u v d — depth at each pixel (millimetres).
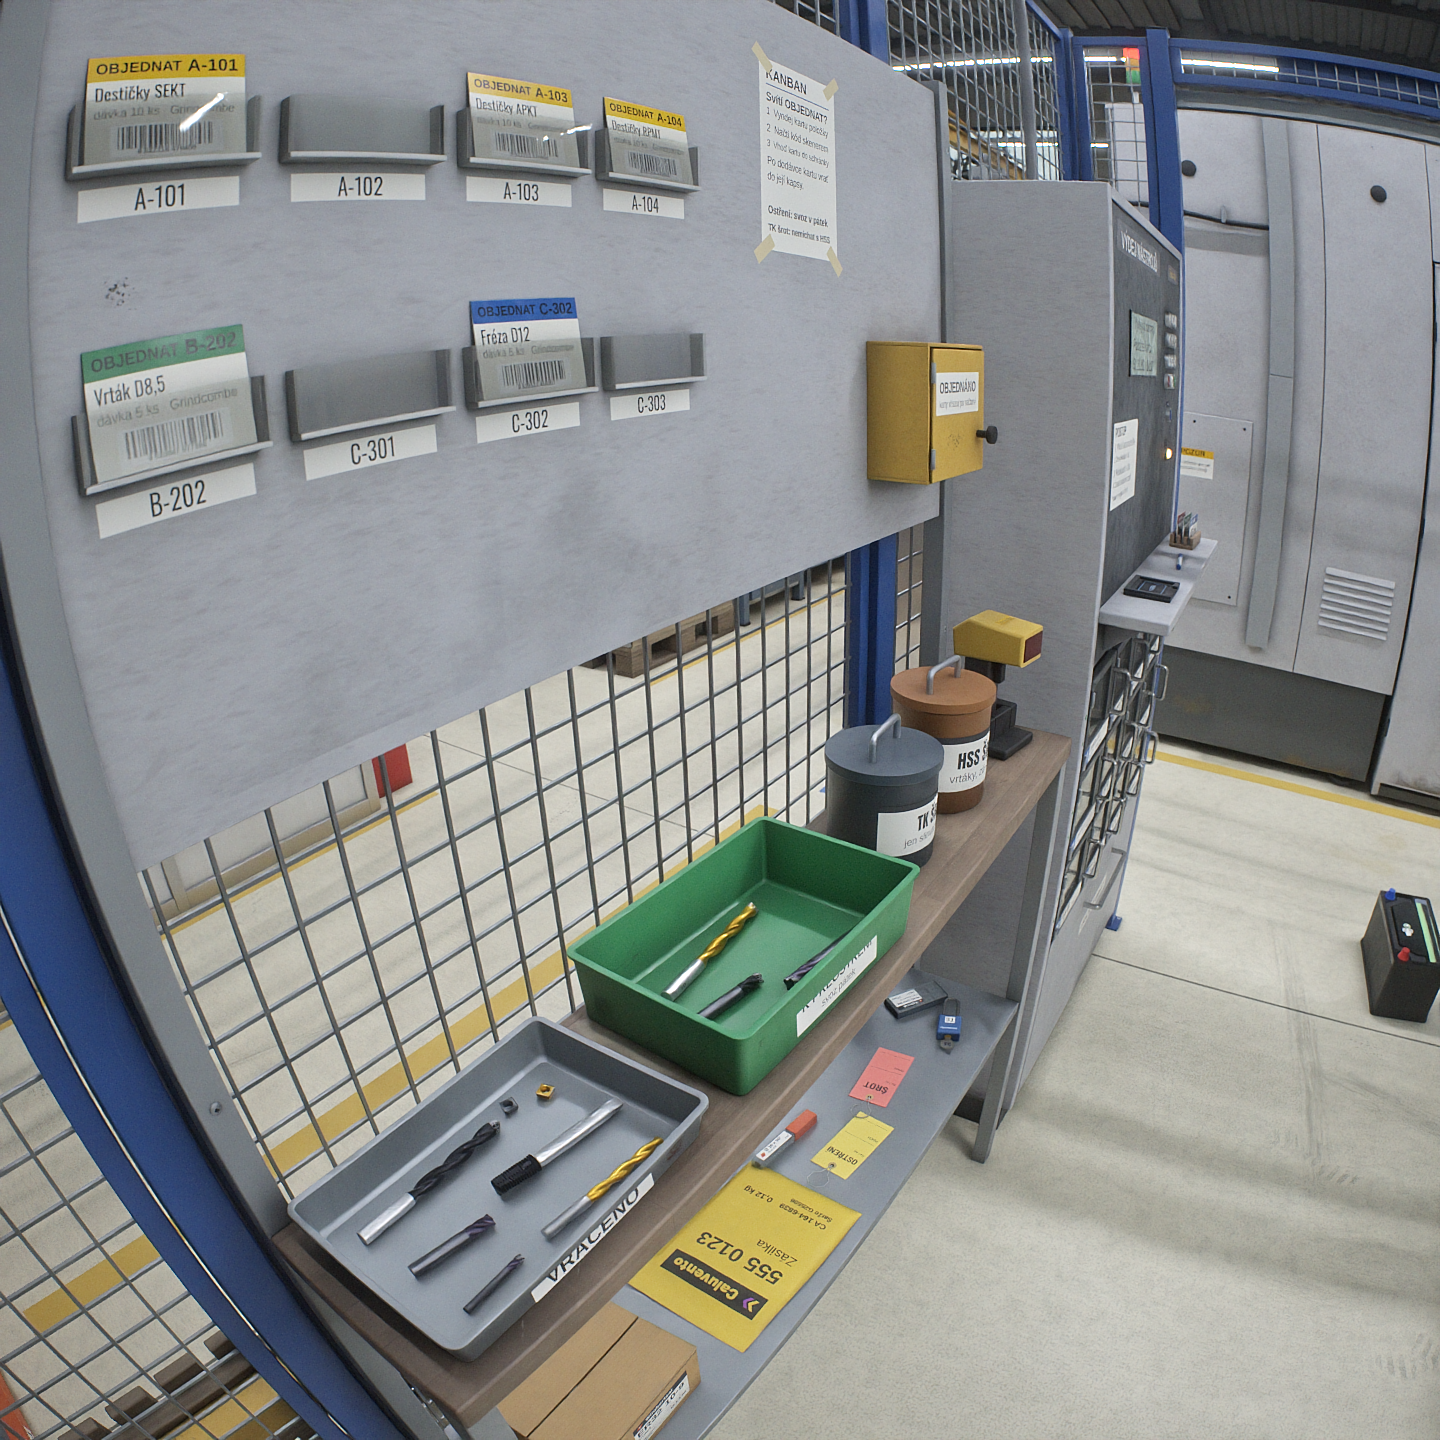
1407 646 2599
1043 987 1572
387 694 567
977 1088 1693
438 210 498
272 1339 565
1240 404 2711
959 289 1194
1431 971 1729
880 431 1018
